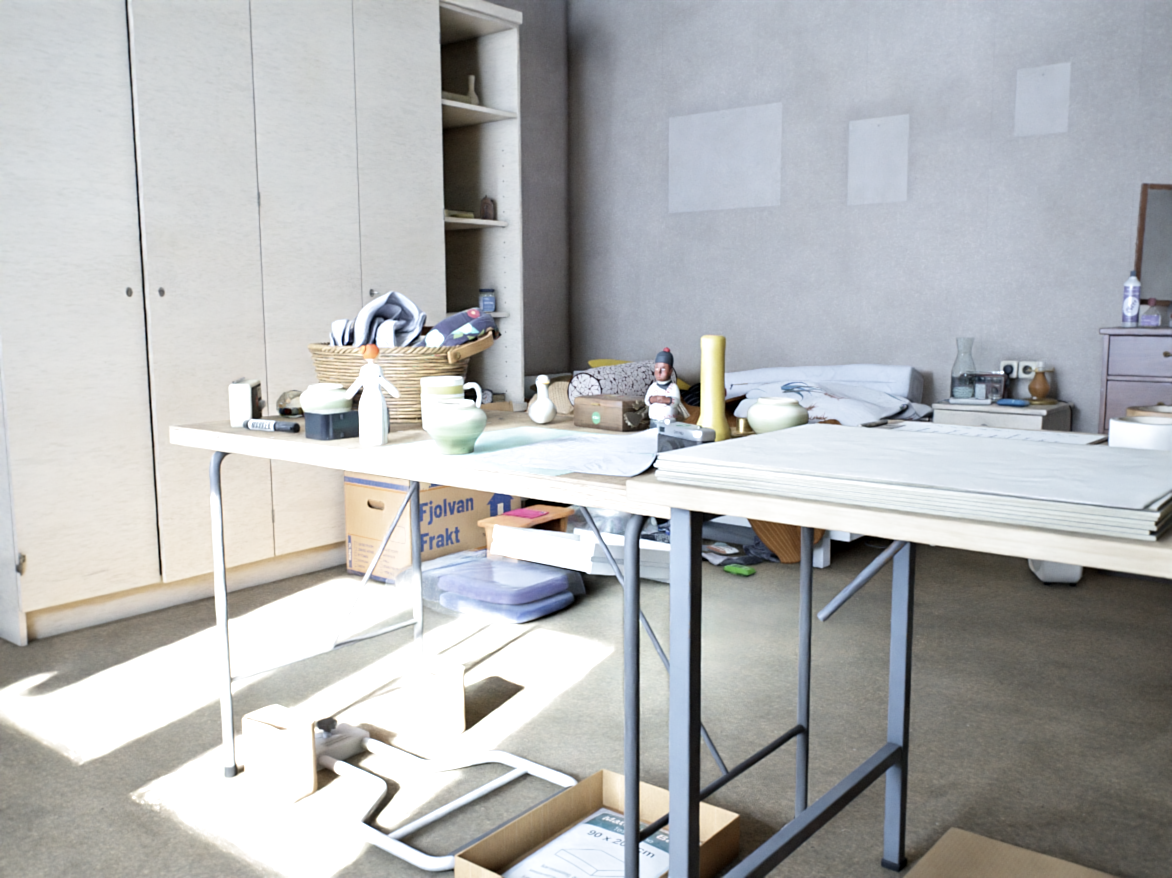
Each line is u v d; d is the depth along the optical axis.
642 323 5.317
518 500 3.894
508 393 4.549
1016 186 4.111
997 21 4.091
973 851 1.673
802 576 1.831
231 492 3.400
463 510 3.673
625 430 1.921
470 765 2.174
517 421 2.105
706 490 1.107
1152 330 3.433
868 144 4.471
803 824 1.471
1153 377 3.462
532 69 5.239
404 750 2.249
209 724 2.395
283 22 3.426
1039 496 0.911
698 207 5.036
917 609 3.250
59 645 2.956
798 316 4.763
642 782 1.930
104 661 2.821
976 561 3.840
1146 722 2.374
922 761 2.180
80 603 3.101
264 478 3.503
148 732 2.352
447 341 2.134
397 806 1.999
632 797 1.453
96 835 1.897
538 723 2.389
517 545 3.402
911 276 4.414
